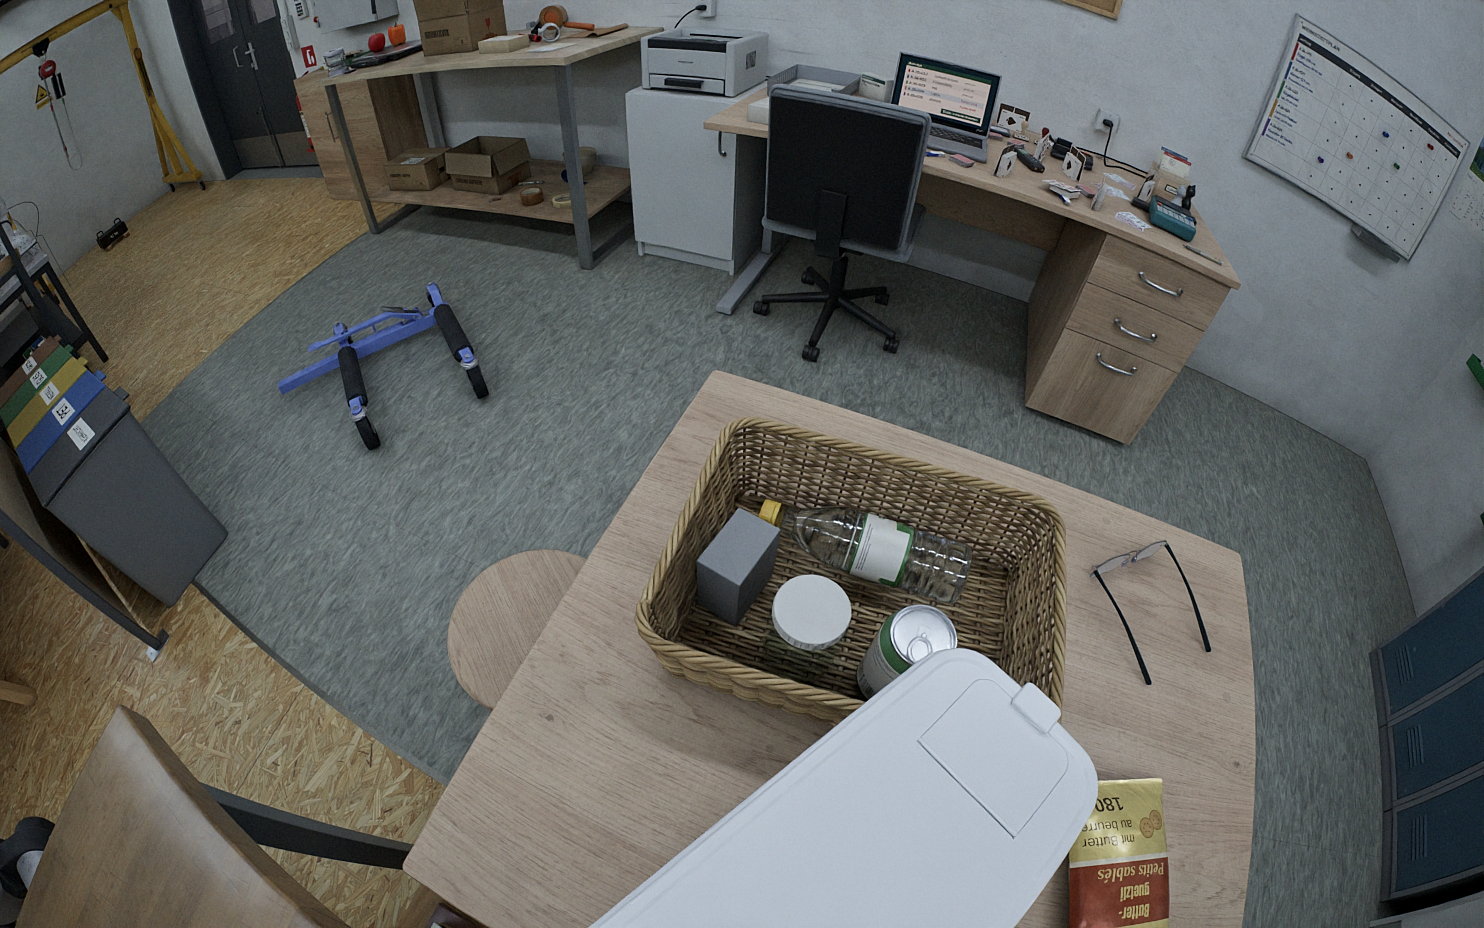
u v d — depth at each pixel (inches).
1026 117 65.18
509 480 63.01
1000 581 23.42
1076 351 62.64
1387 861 31.57
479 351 76.87
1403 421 63.11
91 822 10.74
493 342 78.11
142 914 9.52
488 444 66.21
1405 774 34.83
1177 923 14.42
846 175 55.31
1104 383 63.87
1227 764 18.10
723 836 7.65
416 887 37.18
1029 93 64.70
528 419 68.83
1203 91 51.75
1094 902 14.27
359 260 94.96
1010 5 56.13
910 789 8.13
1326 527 62.68
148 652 45.81
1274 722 45.59
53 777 33.79
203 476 61.85
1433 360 53.21
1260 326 71.08
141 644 46.36
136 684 43.39
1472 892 20.65
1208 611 22.71
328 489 61.34
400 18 84.63
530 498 61.59
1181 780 17.94
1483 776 22.57
